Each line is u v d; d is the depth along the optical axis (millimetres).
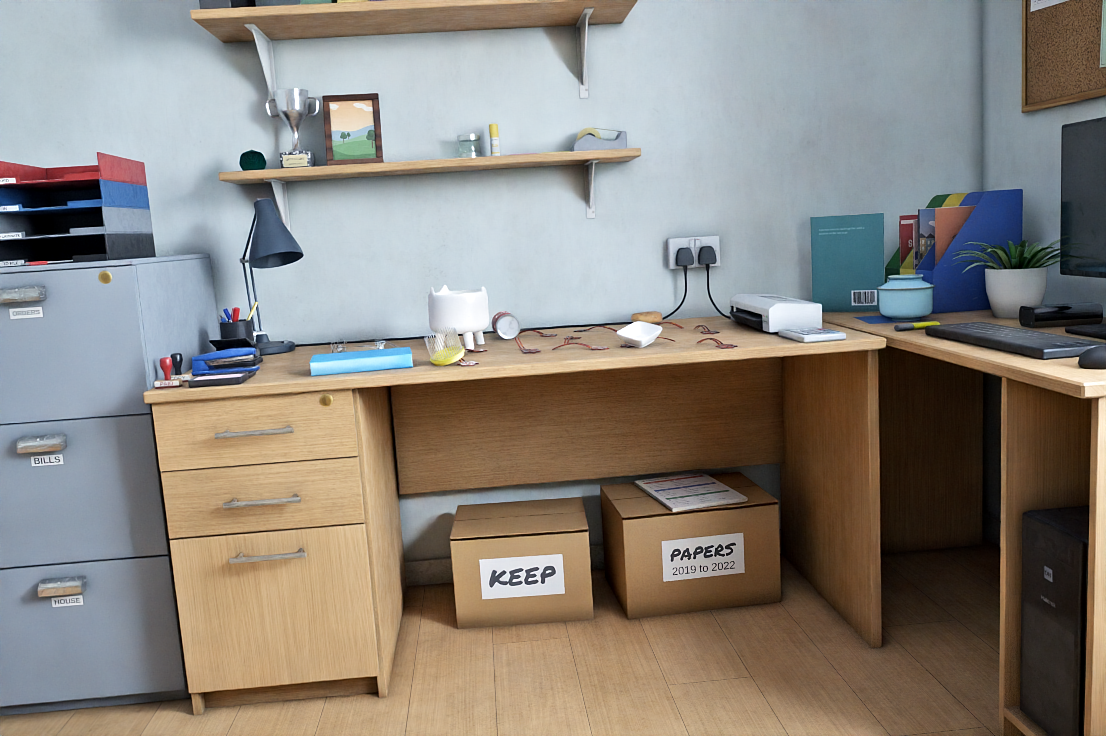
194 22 2603
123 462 2120
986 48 2766
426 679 2253
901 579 2674
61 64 2590
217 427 2042
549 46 2688
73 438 2104
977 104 2810
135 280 2075
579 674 2230
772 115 2766
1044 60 2475
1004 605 1806
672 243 2759
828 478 2474
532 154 2531
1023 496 1777
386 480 2509
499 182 2729
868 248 2640
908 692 2050
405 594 2788
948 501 2873
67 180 2191
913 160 2818
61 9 2570
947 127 2812
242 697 2181
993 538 2903
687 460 2807
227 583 2091
